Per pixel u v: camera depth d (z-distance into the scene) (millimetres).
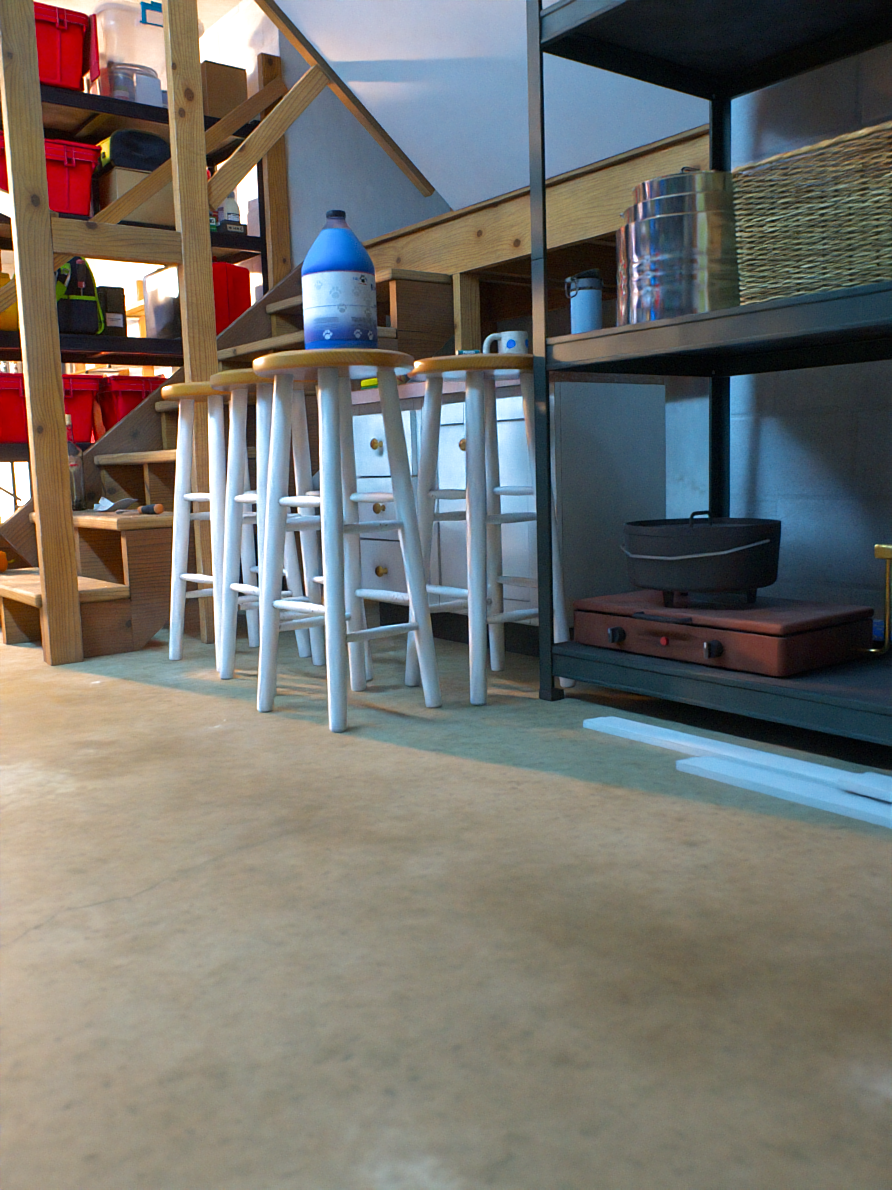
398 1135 797
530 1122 807
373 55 3015
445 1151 776
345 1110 830
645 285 1979
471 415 2177
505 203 3306
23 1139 806
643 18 2053
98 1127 818
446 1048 913
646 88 2636
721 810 1501
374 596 2261
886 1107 812
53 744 1989
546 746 1866
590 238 3045
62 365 9817
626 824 1456
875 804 1471
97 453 3771
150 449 3891
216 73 4140
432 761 1795
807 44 2210
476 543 2180
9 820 1557
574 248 3752
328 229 2068
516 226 3277
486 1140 788
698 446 3966
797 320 1659
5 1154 789
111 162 3861
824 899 1192
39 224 2695
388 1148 782
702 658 1931
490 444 2414
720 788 1600
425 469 2323
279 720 2122
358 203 4414
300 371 2049
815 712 1705
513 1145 781
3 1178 762
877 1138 776
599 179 2981
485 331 4766
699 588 1963
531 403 2266
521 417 2537
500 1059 894
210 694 2389
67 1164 775
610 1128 797
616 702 2185
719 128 2440
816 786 1570
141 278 8098
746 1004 970
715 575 1952
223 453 2637
